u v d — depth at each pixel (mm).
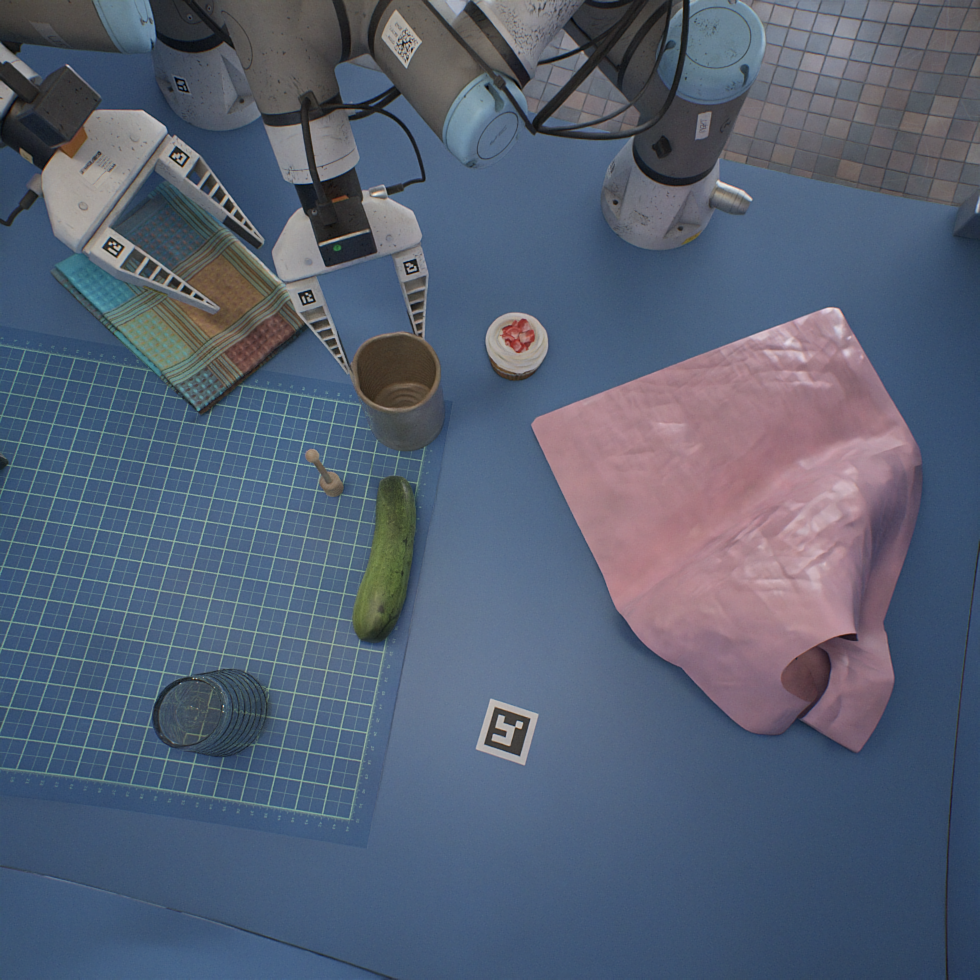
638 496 767
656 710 729
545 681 734
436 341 827
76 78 548
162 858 692
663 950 677
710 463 775
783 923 684
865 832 704
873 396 809
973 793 689
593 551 757
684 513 769
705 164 763
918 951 683
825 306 842
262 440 792
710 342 830
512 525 774
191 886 686
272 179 876
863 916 687
